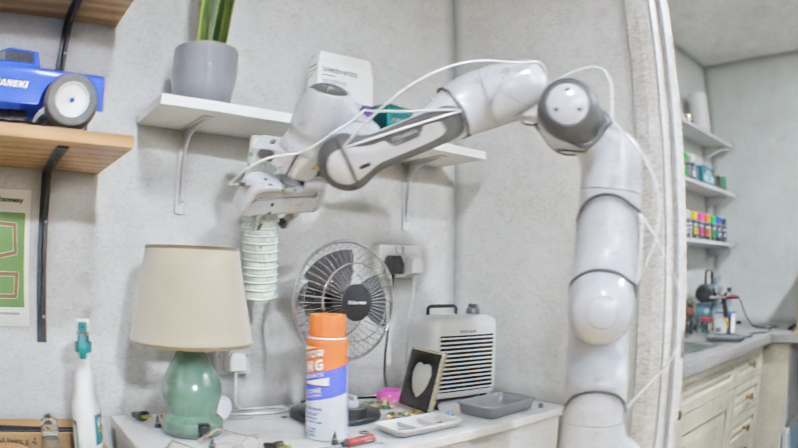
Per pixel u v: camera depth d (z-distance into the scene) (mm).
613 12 1408
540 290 1570
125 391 1210
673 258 1304
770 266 2898
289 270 1489
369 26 1672
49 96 840
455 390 1509
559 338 1509
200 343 1024
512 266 1653
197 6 1347
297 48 1523
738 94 3084
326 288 1318
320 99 1060
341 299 1276
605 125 928
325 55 1428
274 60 1480
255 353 1419
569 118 913
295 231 1504
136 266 1247
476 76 1022
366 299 1312
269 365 1441
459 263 1817
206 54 1182
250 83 1437
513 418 1331
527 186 1626
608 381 920
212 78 1191
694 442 1841
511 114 1024
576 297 891
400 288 1704
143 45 1263
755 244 2985
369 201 1649
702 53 3051
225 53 1208
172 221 1305
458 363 1517
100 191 1199
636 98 1344
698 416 1851
